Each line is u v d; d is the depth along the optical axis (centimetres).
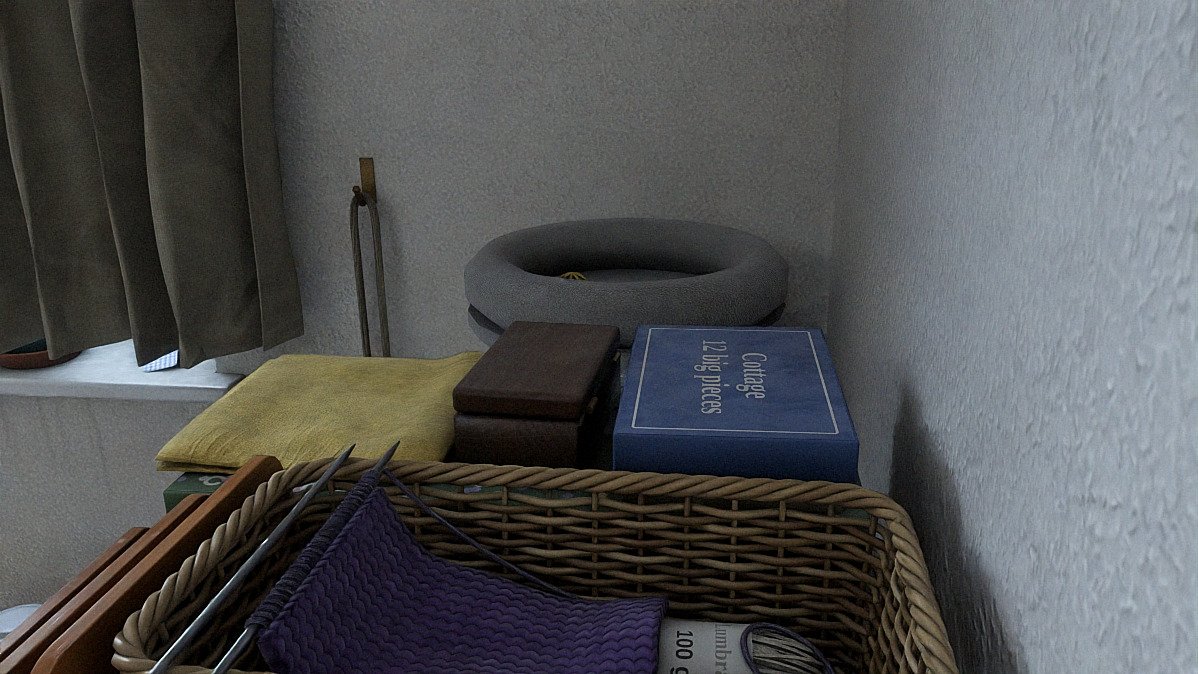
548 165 121.9
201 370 137.8
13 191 123.1
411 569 48.3
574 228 114.4
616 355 65.2
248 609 46.6
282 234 124.0
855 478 51.3
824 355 62.7
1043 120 36.8
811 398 56.1
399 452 57.0
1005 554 40.0
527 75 118.8
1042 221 36.5
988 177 44.8
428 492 51.6
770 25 113.2
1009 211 41.1
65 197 119.0
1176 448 24.9
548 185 122.7
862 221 90.8
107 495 146.7
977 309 46.0
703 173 119.6
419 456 57.0
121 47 111.6
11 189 122.9
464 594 47.9
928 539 55.7
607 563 50.7
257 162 117.7
